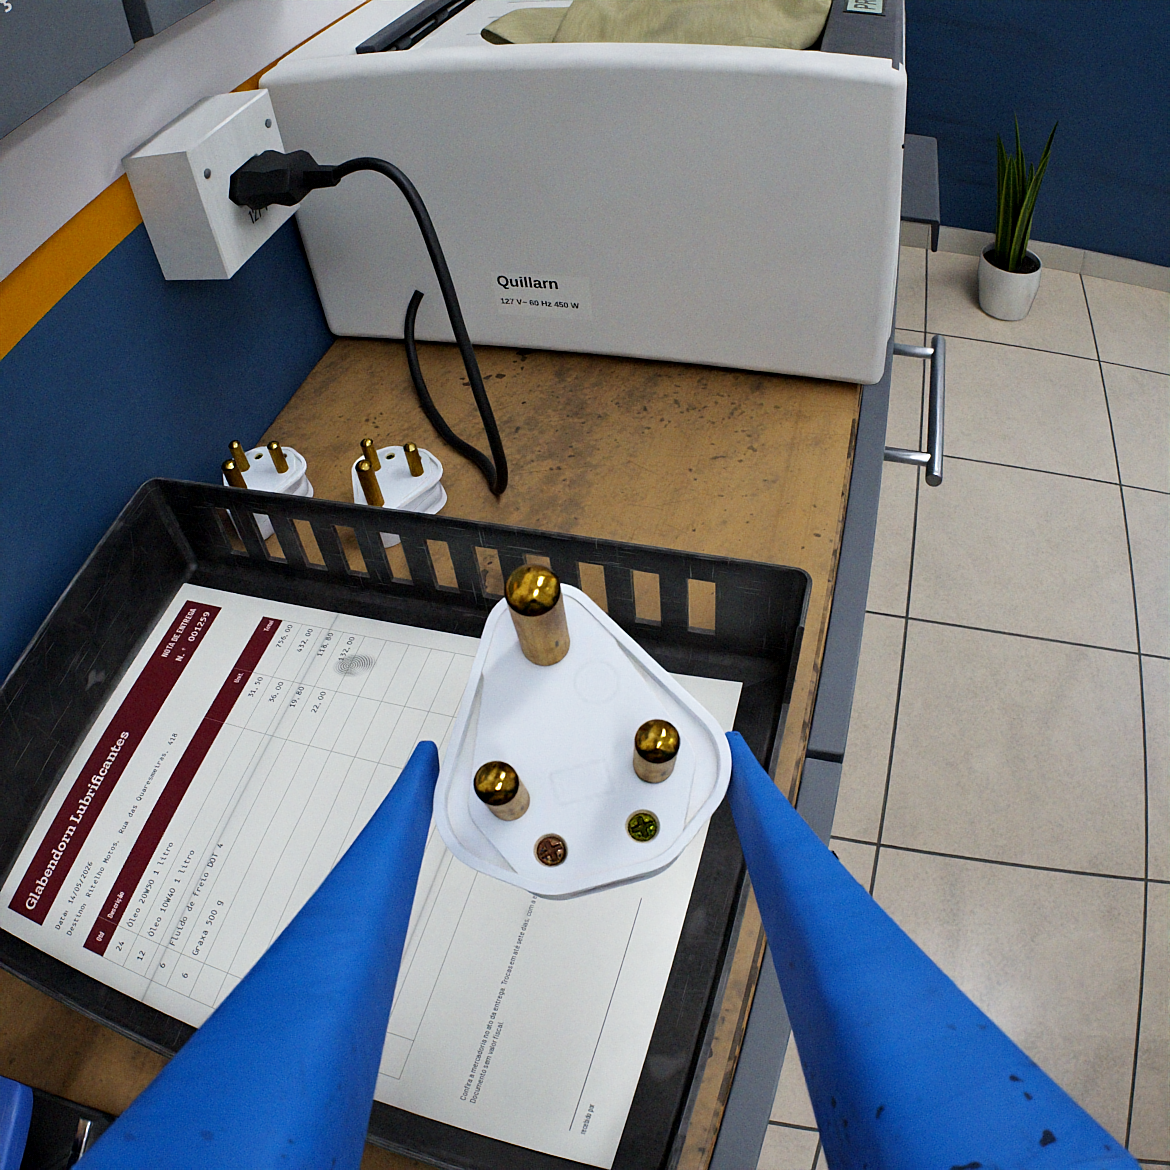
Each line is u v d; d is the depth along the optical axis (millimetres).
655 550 398
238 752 423
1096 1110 968
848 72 409
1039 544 1598
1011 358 1950
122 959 356
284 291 580
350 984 104
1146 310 2046
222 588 494
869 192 452
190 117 440
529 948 351
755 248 498
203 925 366
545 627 153
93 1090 320
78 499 438
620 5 543
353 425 579
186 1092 80
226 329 531
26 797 399
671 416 553
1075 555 1572
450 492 530
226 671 456
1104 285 2124
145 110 422
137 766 421
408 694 435
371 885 124
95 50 325
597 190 498
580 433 551
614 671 171
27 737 399
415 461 500
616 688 170
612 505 510
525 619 149
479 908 364
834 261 489
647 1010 330
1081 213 2043
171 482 464
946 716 1397
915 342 2011
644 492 514
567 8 559
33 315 385
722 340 549
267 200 446
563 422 559
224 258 451
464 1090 315
